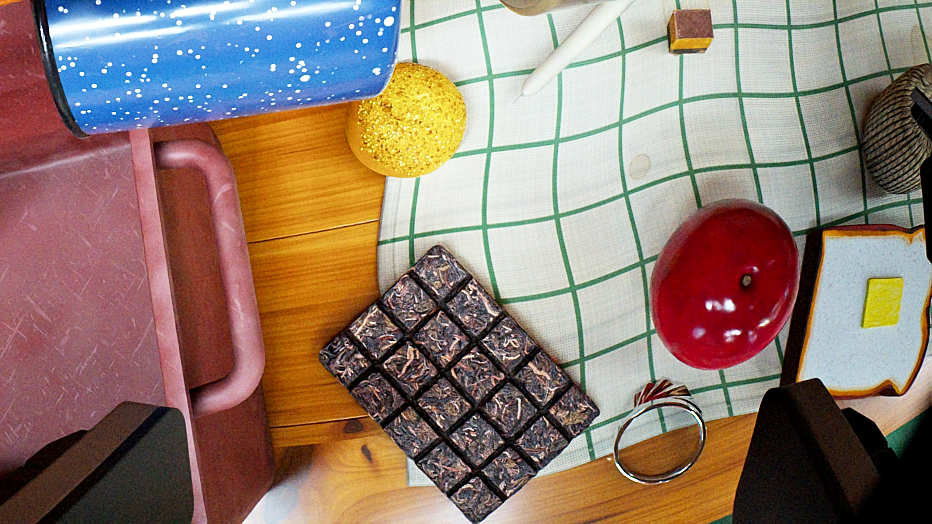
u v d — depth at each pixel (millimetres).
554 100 447
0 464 462
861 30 372
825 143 360
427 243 441
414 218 450
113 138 530
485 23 484
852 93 362
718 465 308
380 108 450
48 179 543
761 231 285
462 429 377
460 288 416
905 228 291
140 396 455
